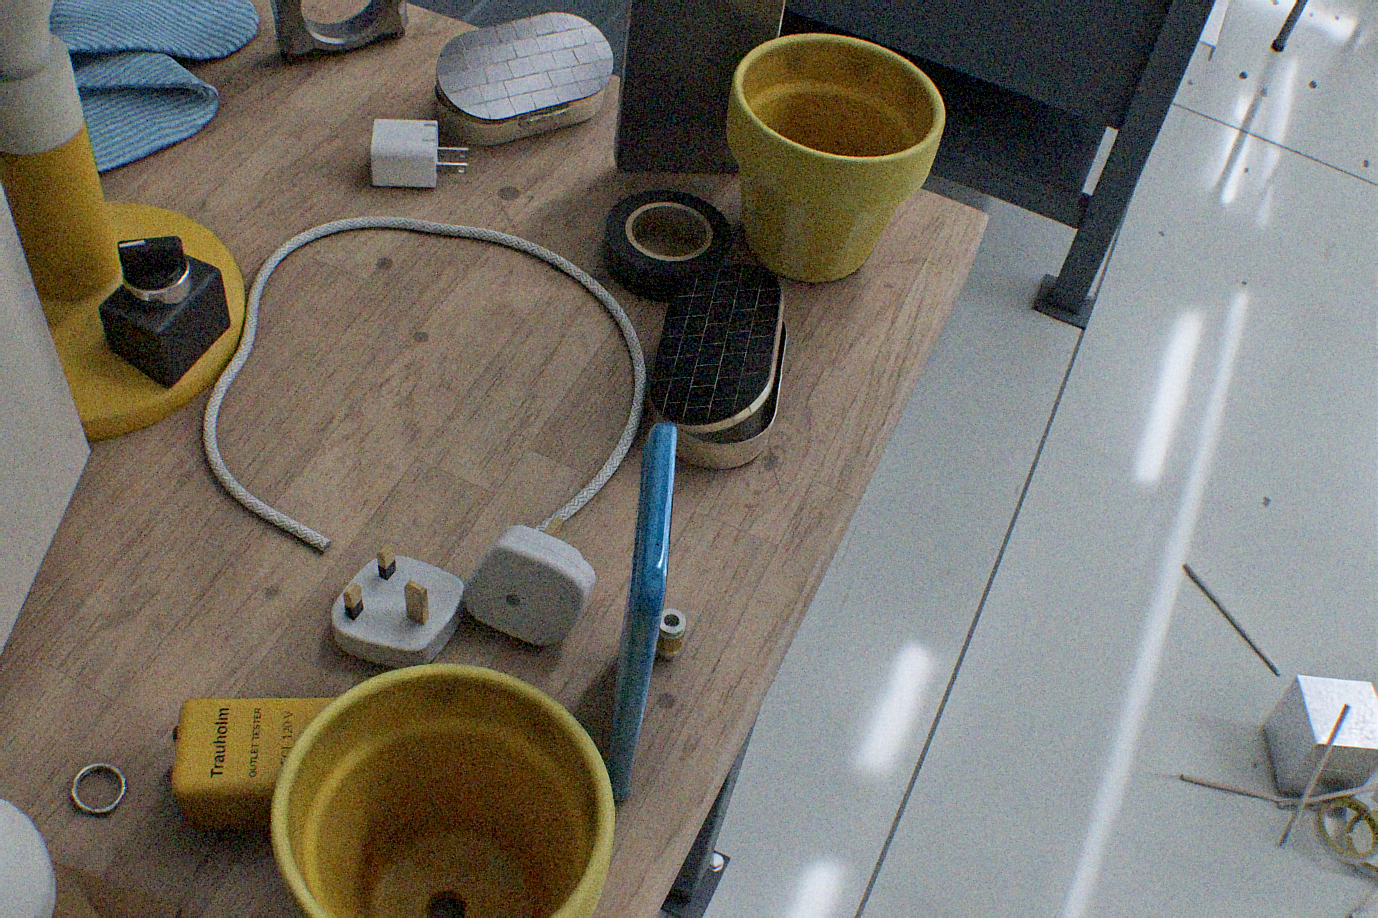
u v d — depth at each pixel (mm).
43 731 507
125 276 575
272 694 530
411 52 797
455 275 684
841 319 694
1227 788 1557
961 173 1953
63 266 583
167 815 493
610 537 595
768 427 618
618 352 663
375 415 623
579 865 429
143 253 569
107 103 733
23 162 536
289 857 392
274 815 399
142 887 474
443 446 616
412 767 464
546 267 695
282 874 389
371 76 779
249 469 596
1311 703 1525
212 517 578
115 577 554
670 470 427
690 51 688
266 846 490
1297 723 1535
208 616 548
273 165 722
